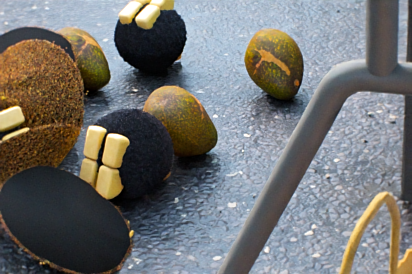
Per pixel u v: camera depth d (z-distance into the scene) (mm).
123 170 1159
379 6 779
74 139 1198
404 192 1147
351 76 815
